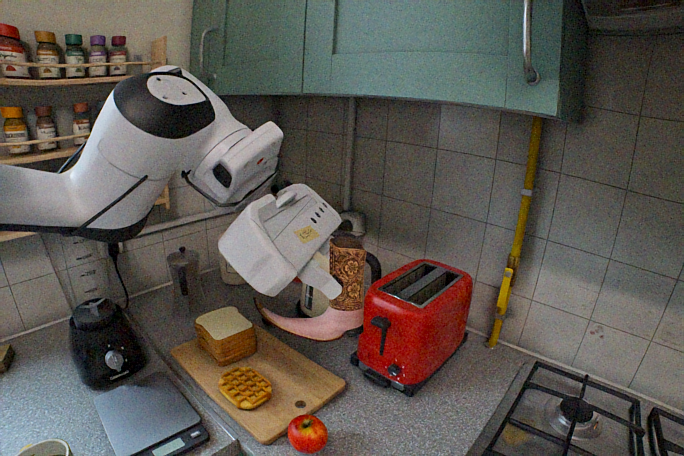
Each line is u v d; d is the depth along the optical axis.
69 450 0.387
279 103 1.198
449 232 0.899
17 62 0.546
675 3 0.414
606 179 0.624
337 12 0.577
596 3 0.439
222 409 0.621
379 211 1.028
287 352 0.781
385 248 1.043
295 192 0.397
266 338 0.823
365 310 0.711
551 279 0.747
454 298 0.703
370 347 0.716
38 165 0.678
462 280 0.763
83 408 0.552
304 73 0.649
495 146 0.773
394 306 0.667
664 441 0.490
